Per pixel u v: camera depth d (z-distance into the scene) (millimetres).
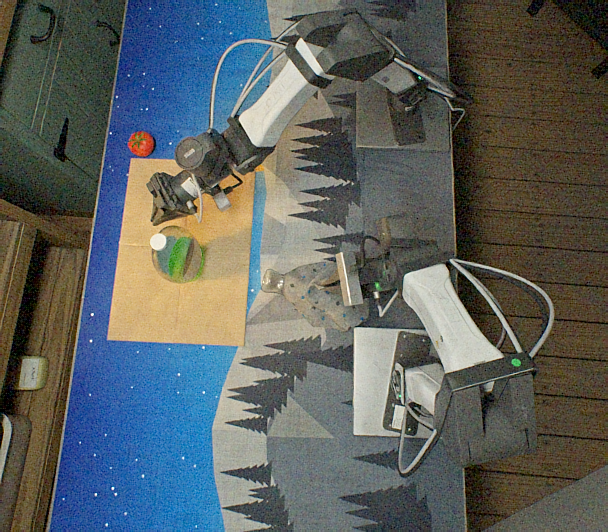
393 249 699
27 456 1464
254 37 1077
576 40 1948
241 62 1061
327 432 876
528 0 1995
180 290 937
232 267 947
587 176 1808
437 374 671
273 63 660
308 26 621
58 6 1185
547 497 1541
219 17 1090
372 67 674
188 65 1061
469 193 1795
